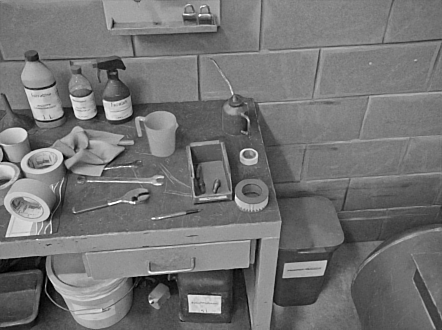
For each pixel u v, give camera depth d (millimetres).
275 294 2090
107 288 1655
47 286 1945
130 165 1487
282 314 2107
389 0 1580
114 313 1779
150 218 1343
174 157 1520
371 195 2172
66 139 1505
